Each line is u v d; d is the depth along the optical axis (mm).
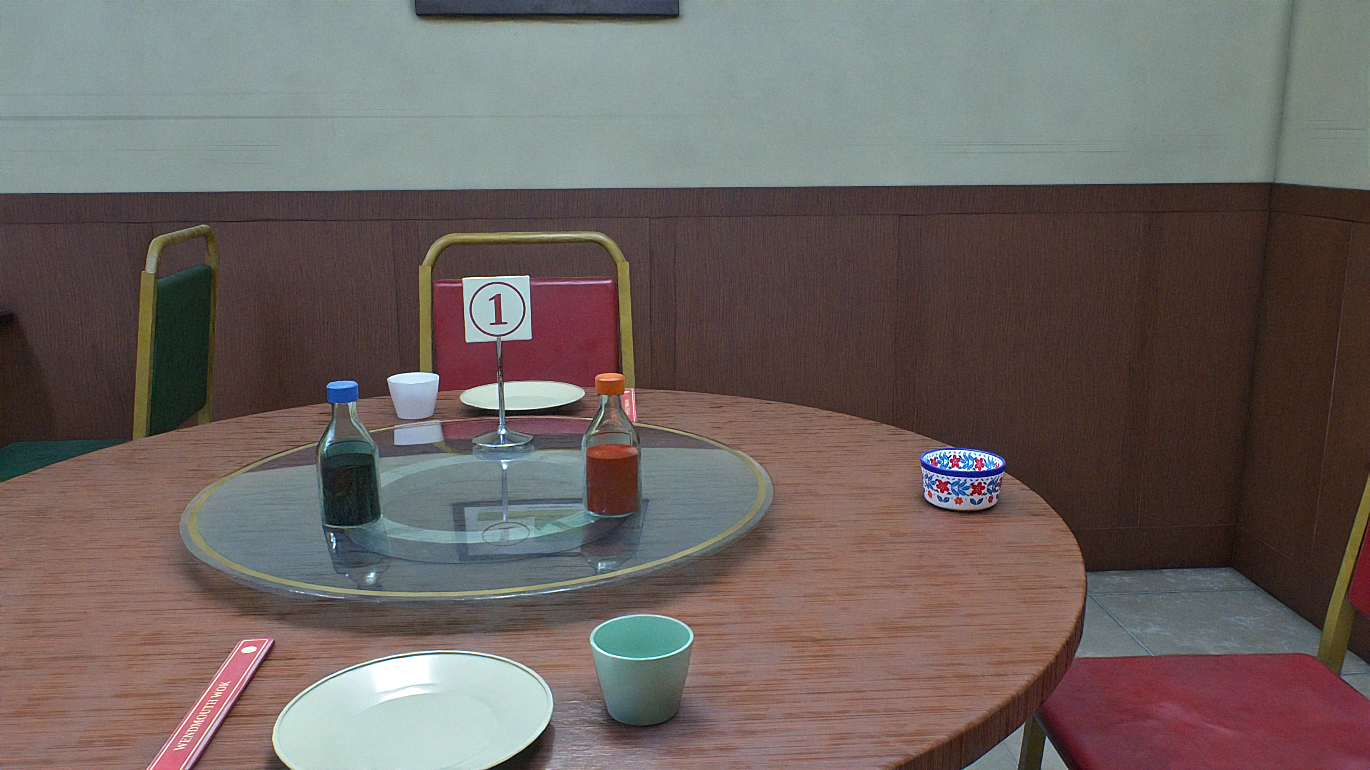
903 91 2657
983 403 2836
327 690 785
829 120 2660
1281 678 1418
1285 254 2716
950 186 2707
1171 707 1348
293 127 2578
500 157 2625
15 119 2532
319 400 2715
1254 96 2719
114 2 2493
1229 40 2685
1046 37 2653
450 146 2612
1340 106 2509
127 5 2496
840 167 2686
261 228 2617
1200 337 2838
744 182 2678
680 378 2766
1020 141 2703
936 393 2821
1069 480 2898
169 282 2210
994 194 2719
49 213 2574
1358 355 2457
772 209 2689
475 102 2594
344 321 2678
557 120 2616
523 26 2565
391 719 766
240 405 2704
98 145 2557
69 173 2566
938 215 2722
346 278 2656
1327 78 2553
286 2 2518
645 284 2709
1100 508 2922
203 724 761
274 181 2601
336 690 788
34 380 2657
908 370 2801
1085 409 2859
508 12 2532
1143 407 2866
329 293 2661
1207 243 2785
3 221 2571
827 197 2692
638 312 2723
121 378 2670
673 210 2673
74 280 2613
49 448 2475
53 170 2562
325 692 782
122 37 2510
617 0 2543
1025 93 2679
